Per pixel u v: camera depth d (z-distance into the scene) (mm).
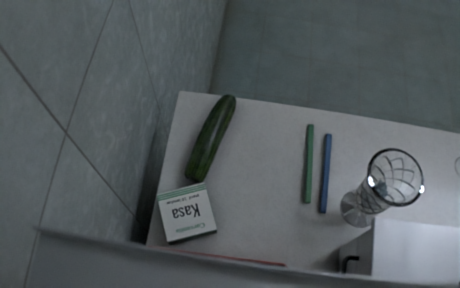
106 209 619
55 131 410
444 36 1981
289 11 2016
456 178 756
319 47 1933
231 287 271
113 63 554
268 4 2033
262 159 771
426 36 1976
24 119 343
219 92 1837
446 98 1838
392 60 1913
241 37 1951
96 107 518
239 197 744
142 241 901
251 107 811
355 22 1997
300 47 1932
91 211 553
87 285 271
